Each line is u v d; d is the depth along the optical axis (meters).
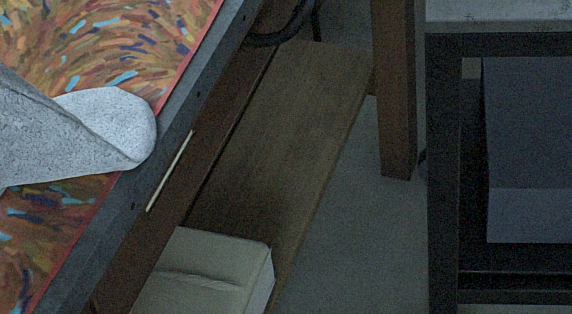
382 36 1.356
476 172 1.285
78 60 0.664
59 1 0.705
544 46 0.904
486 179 1.196
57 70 0.658
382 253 1.473
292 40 1.472
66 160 0.564
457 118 0.973
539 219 1.172
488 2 0.897
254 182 1.292
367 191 1.553
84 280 0.558
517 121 1.206
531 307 1.403
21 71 0.659
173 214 0.748
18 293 0.544
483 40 0.901
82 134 0.556
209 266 1.125
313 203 1.265
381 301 1.419
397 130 1.483
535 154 1.170
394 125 1.477
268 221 1.249
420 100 1.680
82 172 0.580
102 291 0.660
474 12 0.889
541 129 1.195
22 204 0.584
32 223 0.575
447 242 1.116
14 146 0.535
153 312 1.088
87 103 0.623
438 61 0.919
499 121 1.207
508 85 1.247
